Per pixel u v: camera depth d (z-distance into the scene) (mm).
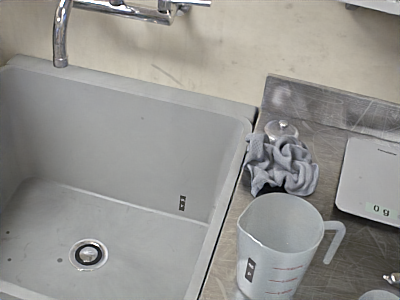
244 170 972
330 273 805
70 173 1320
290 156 950
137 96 1129
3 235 1202
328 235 867
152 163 1228
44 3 1114
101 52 1159
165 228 1275
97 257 1186
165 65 1137
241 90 1127
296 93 1077
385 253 846
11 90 1196
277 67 1069
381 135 1084
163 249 1224
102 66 1183
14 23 1169
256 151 943
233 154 1139
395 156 1020
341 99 1057
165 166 1223
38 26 1157
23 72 1170
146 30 1094
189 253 1223
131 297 1113
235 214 885
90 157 1269
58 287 1111
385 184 952
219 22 1039
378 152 1024
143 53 1132
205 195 1244
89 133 1225
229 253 819
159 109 1134
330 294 774
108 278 1145
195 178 1221
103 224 1264
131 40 1119
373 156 1013
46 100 1201
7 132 1230
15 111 1232
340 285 788
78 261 1171
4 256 1156
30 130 1270
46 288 1105
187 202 1272
